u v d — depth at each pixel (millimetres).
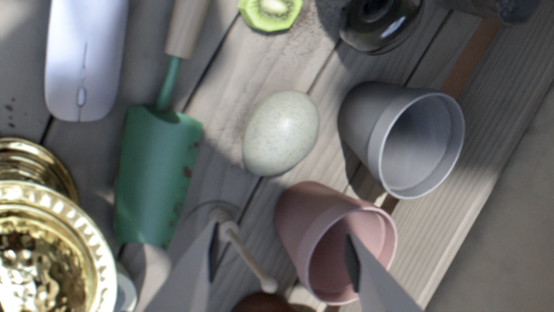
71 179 279
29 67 241
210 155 381
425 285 519
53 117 267
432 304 550
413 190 474
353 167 514
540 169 566
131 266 337
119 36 278
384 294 165
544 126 587
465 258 558
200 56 352
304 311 510
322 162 480
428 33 540
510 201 565
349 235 219
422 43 538
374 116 432
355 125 448
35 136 253
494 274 535
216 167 389
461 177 557
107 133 302
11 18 222
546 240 528
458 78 671
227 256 417
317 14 428
